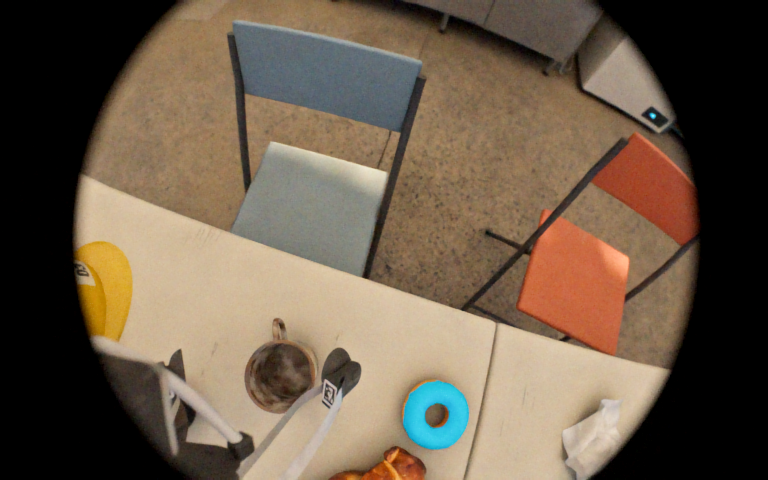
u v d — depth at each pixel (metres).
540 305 0.765
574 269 0.818
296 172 0.791
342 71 0.542
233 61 0.547
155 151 1.239
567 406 0.420
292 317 0.410
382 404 0.389
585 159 1.607
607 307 0.794
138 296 0.384
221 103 1.374
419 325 0.432
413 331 0.428
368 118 0.623
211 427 0.346
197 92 1.378
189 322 0.385
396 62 0.510
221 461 0.124
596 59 1.643
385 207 0.762
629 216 1.523
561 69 1.863
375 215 0.784
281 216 0.743
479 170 1.455
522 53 1.858
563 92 1.785
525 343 0.446
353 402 0.385
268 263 0.430
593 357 0.453
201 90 1.385
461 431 0.362
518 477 0.376
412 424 0.355
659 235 1.522
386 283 1.197
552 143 1.603
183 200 1.185
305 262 0.440
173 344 0.372
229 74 1.442
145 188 1.175
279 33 0.494
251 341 0.391
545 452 0.392
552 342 0.453
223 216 1.189
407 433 0.358
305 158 0.809
